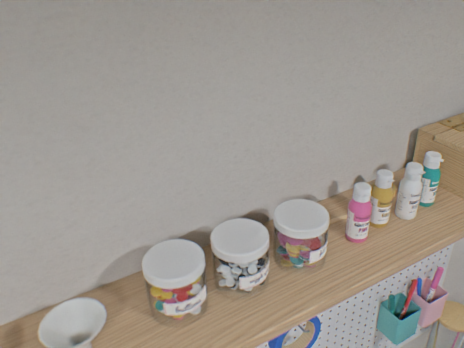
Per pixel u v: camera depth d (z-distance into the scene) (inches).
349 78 29.30
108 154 22.82
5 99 19.22
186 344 22.38
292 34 25.44
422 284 46.41
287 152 29.33
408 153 36.48
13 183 20.98
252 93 25.80
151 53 21.67
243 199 29.14
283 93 26.99
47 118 20.48
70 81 20.29
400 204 30.42
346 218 31.04
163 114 23.44
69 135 21.35
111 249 25.49
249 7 23.30
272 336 23.33
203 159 26.06
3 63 18.59
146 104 22.70
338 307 39.83
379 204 29.03
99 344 22.56
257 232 24.54
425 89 33.95
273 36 24.84
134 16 20.49
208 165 26.44
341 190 34.05
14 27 18.22
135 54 21.28
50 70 19.65
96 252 25.05
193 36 22.40
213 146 26.02
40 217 22.41
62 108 20.63
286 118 27.99
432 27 31.29
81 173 22.52
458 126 34.37
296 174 30.70
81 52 19.99
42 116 20.33
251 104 26.11
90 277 25.59
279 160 29.27
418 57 31.92
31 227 22.40
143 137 23.43
